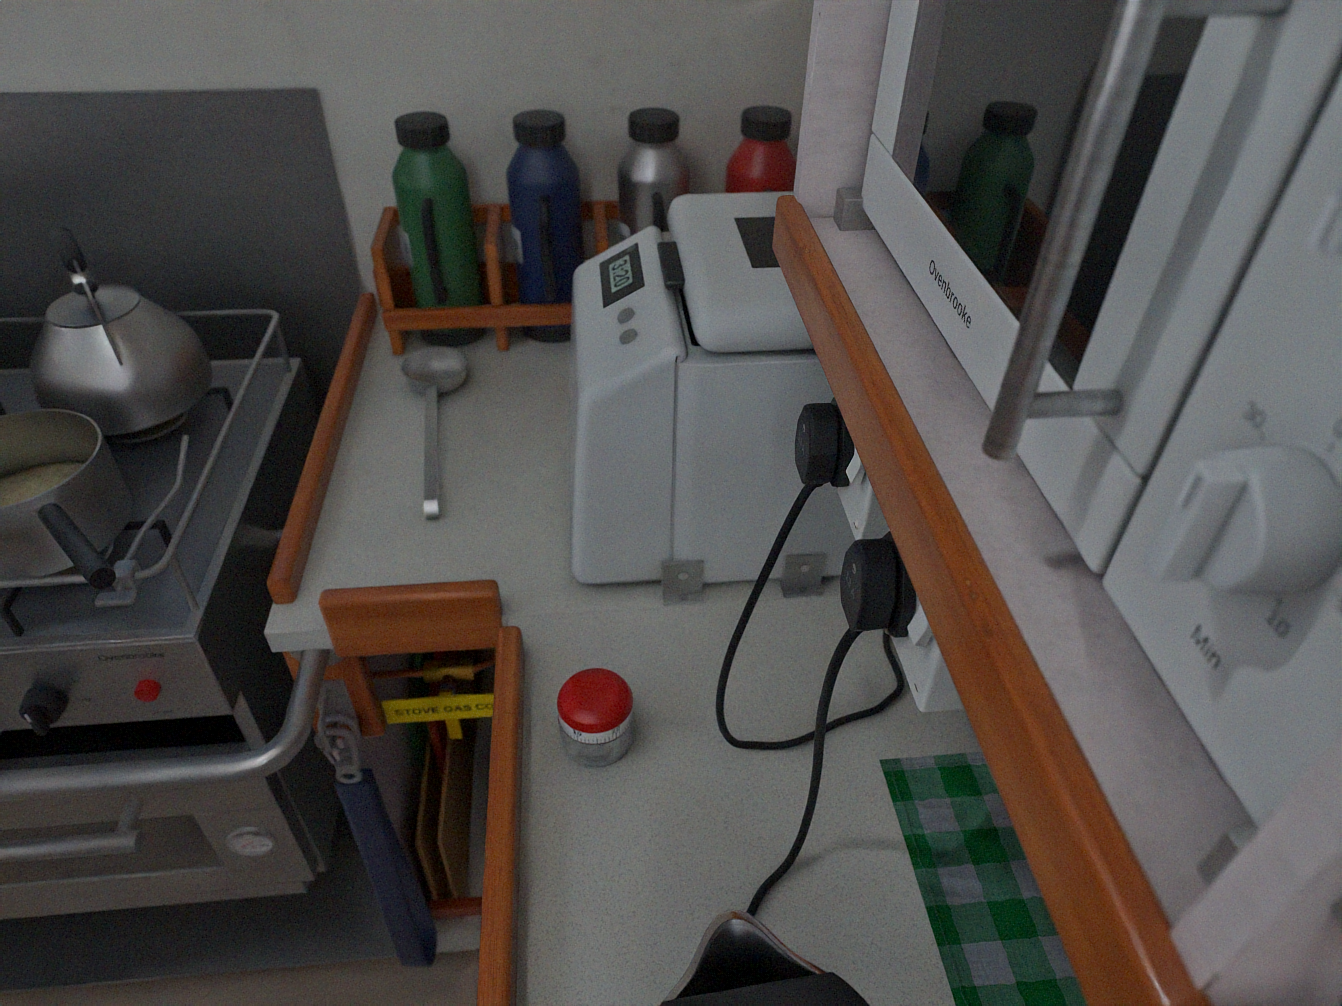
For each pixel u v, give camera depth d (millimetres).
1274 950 218
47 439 944
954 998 616
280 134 1162
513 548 944
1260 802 261
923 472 393
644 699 801
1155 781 293
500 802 680
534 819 713
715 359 733
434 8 1091
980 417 445
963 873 683
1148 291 300
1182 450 287
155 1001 1441
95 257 1243
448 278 1171
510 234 1286
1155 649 306
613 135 1209
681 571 873
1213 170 266
